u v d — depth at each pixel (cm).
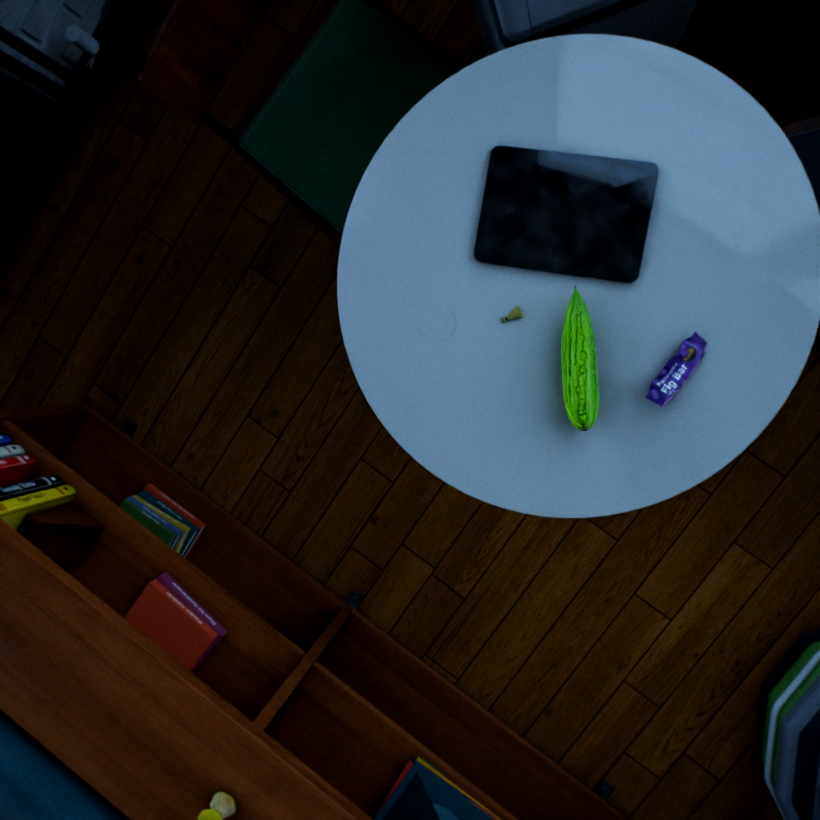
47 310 201.0
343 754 149.9
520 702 181.9
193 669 152.2
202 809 120.6
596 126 99.5
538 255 101.4
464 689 184.5
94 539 156.7
